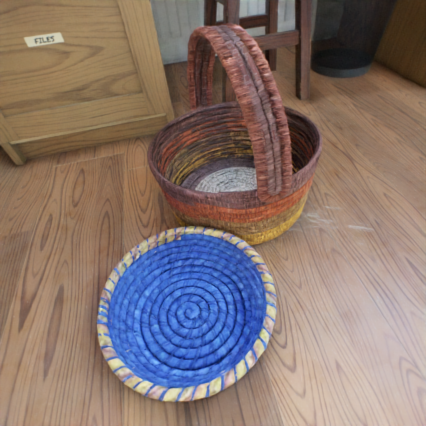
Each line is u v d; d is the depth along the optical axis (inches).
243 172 24.19
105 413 13.18
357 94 32.86
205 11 31.30
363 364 13.72
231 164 25.10
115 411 13.21
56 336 15.91
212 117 22.60
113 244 20.21
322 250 18.47
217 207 15.75
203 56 17.52
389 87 33.47
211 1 30.33
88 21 20.43
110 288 14.70
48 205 23.65
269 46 28.27
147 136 29.94
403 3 32.92
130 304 15.99
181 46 43.20
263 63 11.96
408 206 20.46
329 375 13.52
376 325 14.93
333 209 20.85
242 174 24.04
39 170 27.27
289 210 17.52
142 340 15.04
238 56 12.04
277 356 14.31
